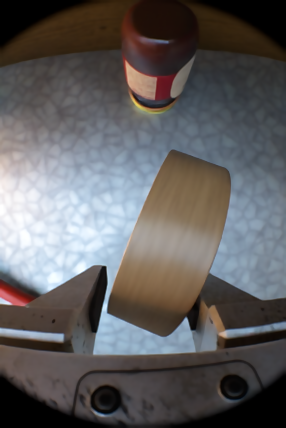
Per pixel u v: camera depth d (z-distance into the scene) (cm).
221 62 26.9
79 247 27.6
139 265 6.6
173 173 7.4
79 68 27.1
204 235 6.4
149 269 6.5
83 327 6.0
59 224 27.5
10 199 27.5
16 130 27.3
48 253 27.6
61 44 24.9
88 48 26.4
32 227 27.6
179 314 6.7
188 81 27.0
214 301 6.2
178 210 6.7
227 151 27.2
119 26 22.5
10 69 27.1
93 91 27.1
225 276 27.5
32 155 27.4
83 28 22.3
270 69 26.8
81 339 5.4
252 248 27.4
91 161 27.3
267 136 27.1
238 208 27.3
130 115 27.2
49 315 5.1
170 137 27.2
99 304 7.7
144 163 27.3
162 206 6.7
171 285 6.5
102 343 27.9
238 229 27.4
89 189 27.4
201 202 6.9
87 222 27.5
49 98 27.2
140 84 20.2
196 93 27.0
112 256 27.6
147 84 19.7
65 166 27.4
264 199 27.3
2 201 27.5
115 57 27.0
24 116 27.3
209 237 6.4
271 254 27.4
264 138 27.1
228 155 27.2
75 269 27.7
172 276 6.4
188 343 27.8
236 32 22.5
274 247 27.4
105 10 19.5
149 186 27.3
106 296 27.7
